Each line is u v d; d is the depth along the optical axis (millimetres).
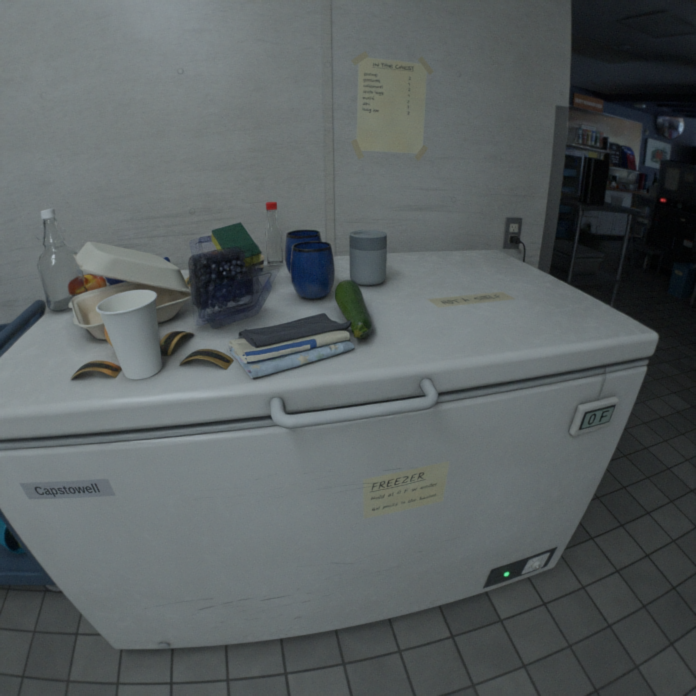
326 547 745
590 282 2990
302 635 973
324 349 611
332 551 755
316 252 770
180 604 759
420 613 1026
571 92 5034
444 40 1001
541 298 845
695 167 3439
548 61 1071
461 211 1267
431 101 1085
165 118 965
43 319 789
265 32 912
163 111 955
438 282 935
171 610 766
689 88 3457
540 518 879
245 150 1056
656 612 895
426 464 690
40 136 894
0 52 745
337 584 820
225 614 805
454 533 816
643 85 3986
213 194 1093
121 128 948
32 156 912
